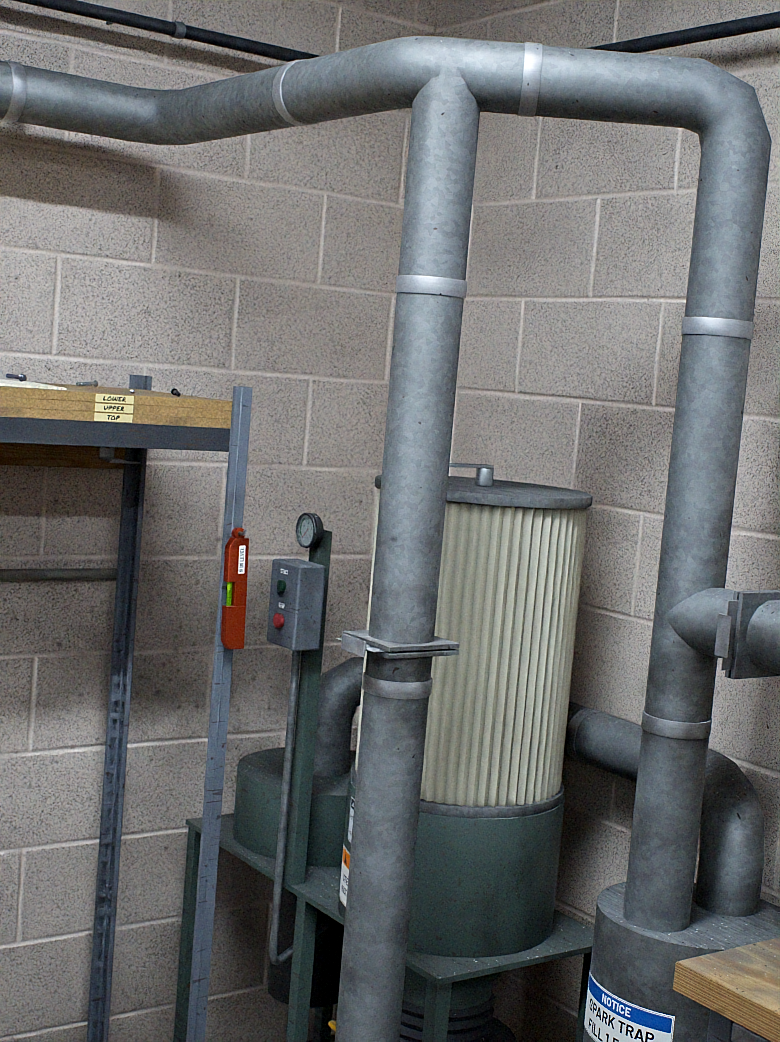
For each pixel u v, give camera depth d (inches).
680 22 108.06
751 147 83.24
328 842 115.99
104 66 115.12
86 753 121.73
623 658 112.07
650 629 109.80
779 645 79.60
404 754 86.77
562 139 118.42
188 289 121.74
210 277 122.75
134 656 123.14
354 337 131.75
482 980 104.30
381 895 87.48
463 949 100.12
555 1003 117.89
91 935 124.11
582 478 116.02
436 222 83.66
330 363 130.64
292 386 128.69
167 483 122.88
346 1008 88.81
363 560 135.42
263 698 131.04
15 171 112.11
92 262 116.62
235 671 129.01
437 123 83.22
